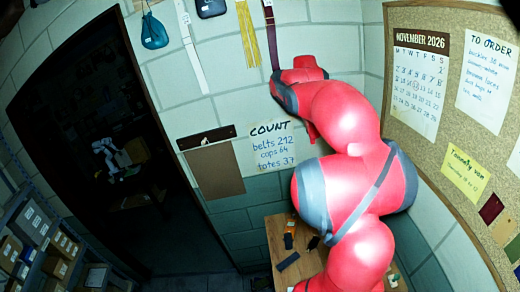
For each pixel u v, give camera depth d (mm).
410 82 440
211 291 1646
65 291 861
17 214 682
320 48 632
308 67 495
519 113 110
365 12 501
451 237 386
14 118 563
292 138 887
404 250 658
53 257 992
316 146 931
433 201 469
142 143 2254
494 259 200
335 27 572
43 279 913
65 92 2842
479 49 154
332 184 247
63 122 2903
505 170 177
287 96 394
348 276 246
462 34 180
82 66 2620
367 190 234
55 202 1004
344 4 504
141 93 3290
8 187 745
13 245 625
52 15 327
